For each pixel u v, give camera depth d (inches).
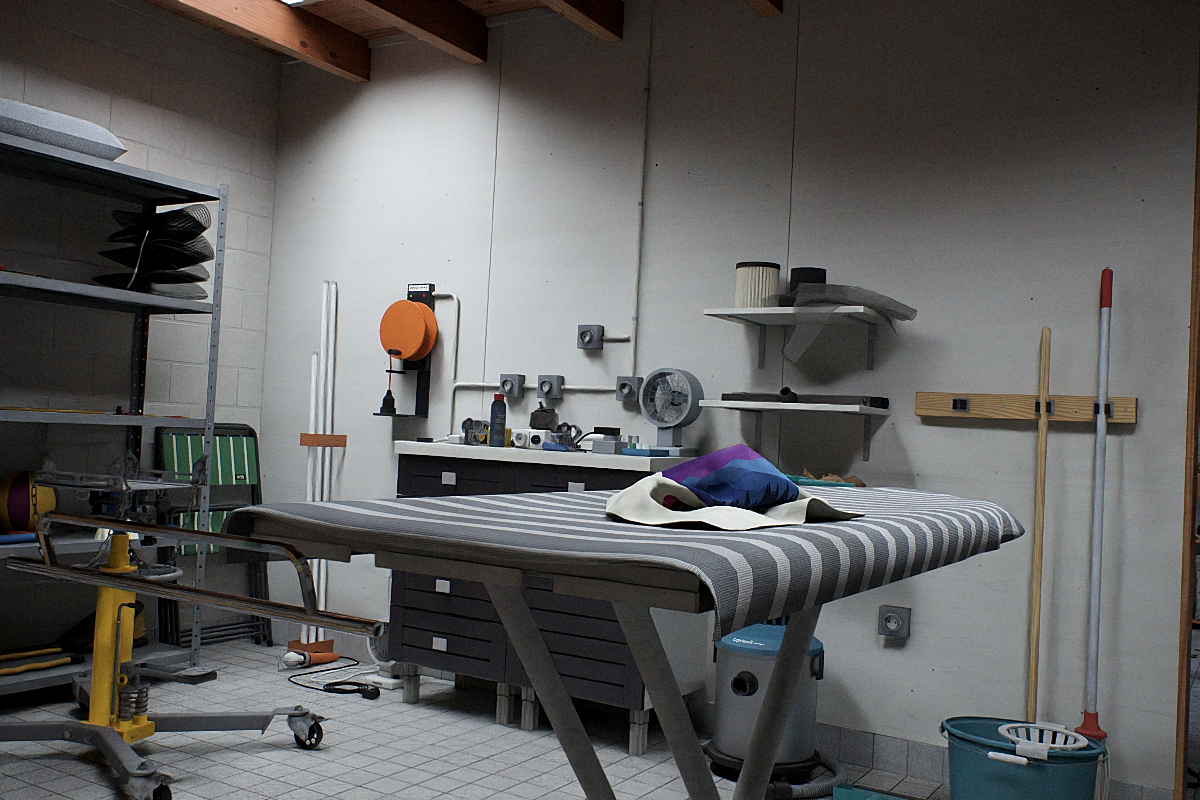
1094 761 103.25
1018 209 125.20
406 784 116.00
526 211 161.17
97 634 119.68
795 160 139.66
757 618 27.49
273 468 185.70
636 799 115.14
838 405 122.73
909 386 130.56
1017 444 123.88
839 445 134.63
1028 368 123.71
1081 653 119.28
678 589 25.51
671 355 147.39
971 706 124.92
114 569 119.61
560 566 27.23
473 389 164.47
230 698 147.06
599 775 39.78
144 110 167.20
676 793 117.57
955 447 127.40
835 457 134.81
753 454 37.08
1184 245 116.25
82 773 114.25
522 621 35.50
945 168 129.75
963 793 108.56
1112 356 119.28
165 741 126.65
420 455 147.25
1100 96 121.34
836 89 137.33
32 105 152.22
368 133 178.50
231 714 125.15
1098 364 119.96
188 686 152.29
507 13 164.00
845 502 52.59
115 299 153.05
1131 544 117.32
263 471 186.92
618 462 130.19
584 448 147.79
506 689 140.51
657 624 130.57
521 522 32.65
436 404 168.02
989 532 48.93
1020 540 123.15
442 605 143.84
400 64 175.68
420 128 172.75
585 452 133.63
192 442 174.20
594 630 131.65
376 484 173.48
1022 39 125.99
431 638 144.50
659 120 150.33
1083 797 104.20
